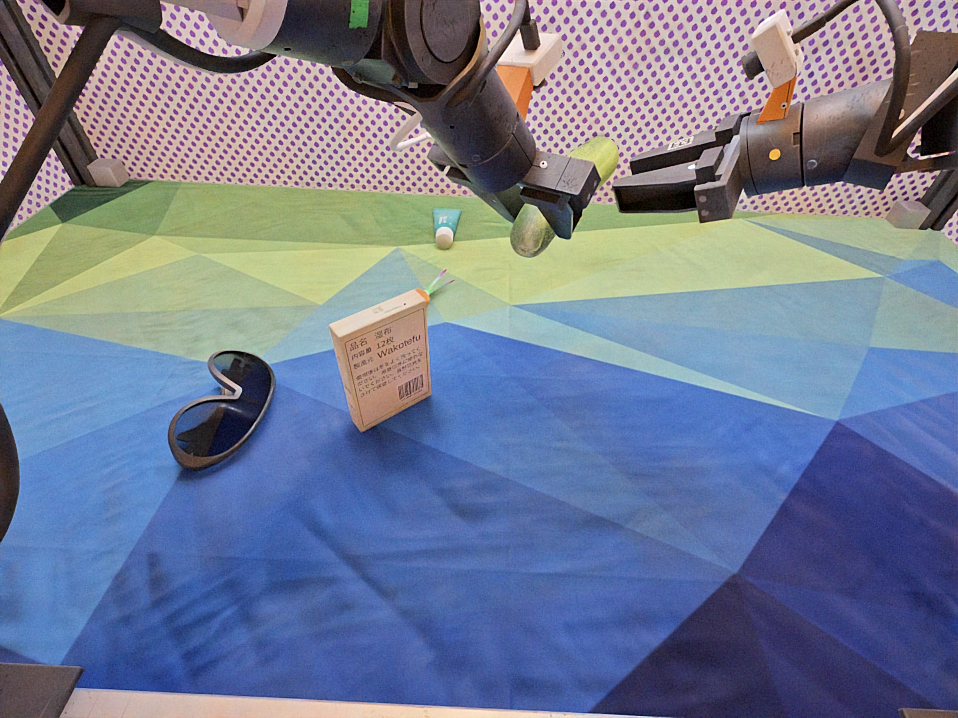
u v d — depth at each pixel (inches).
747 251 30.61
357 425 19.43
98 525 16.40
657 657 14.23
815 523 17.48
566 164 13.52
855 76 28.40
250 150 32.72
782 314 26.14
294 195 33.56
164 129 31.93
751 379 22.54
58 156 31.88
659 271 28.62
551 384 21.83
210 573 15.43
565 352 23.36
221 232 29.81
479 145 12.48
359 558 15.95
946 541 17.18
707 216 13.07
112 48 28.72
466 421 20.15
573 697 13.45
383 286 26.54
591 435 19.89
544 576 15.77
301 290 26.00
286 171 33.66
